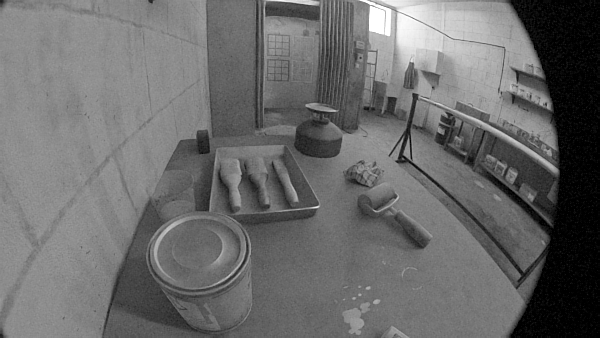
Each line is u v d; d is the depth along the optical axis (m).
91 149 0.250
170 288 0.152
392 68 4.695
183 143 0.752
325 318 0.231
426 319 0.190
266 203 0.420
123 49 0.319
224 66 1.810
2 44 0.066
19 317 0.070
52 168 0.166
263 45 2.574
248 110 2.060
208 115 1.855
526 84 1.132
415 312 0.207
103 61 0.259
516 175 1.438
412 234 0.334
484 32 1.644
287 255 0.336
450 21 2.328
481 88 2.129
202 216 0.235
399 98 4.673
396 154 2.649
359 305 0.241
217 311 0.177
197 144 0.681
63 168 0.186
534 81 0.954
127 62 0.345
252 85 1.936
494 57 1.634
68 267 0.168
